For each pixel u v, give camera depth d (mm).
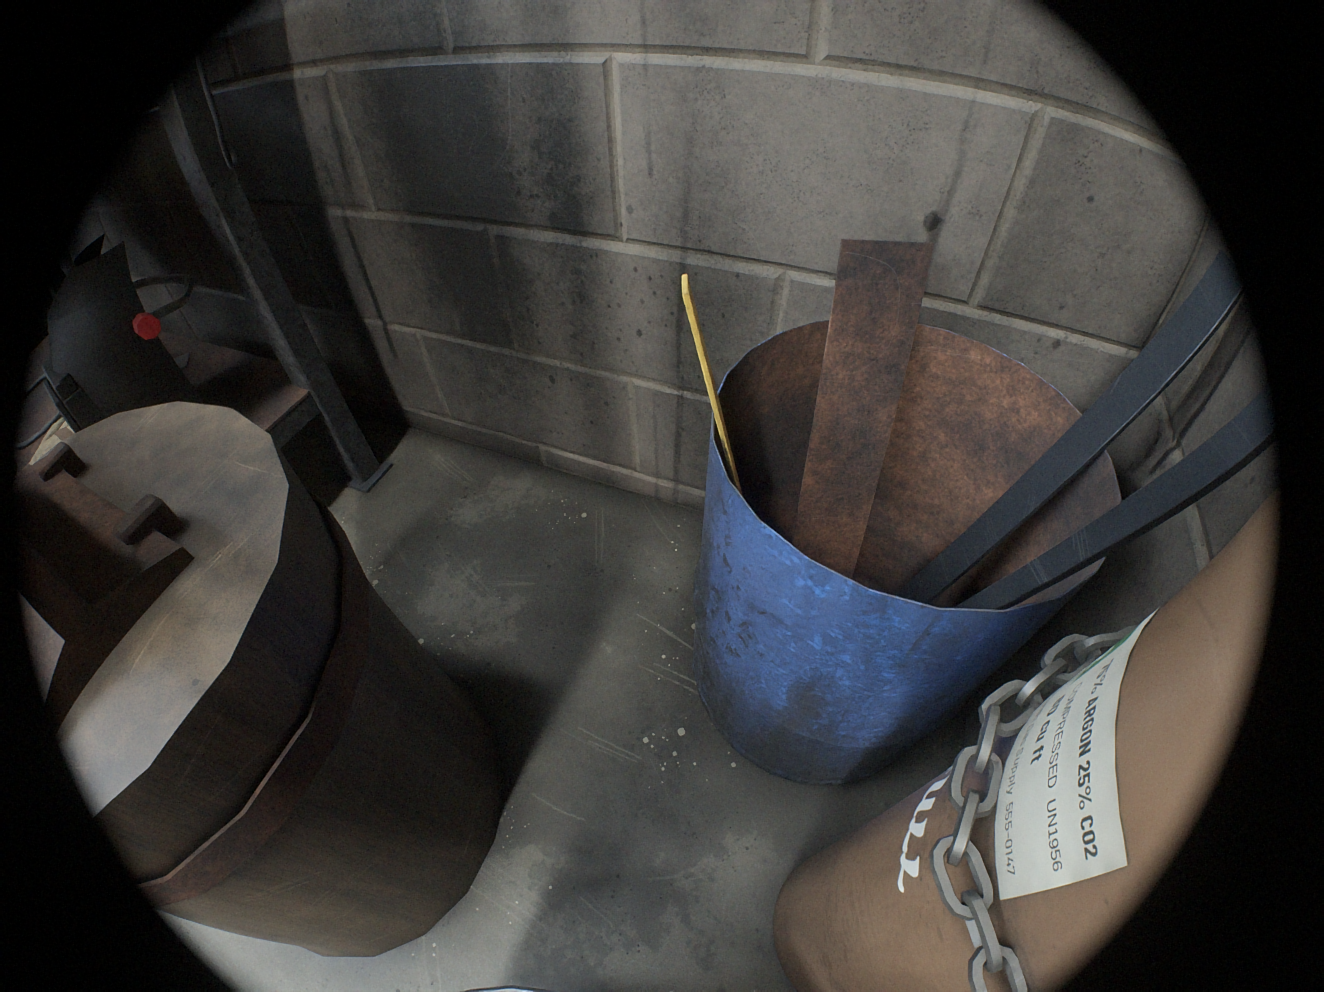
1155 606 396
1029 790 177
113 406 675
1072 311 508
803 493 665
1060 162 423
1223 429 186
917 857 257
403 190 723
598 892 621
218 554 310
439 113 619
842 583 363
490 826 654
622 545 947
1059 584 447
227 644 272
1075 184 430
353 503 1028
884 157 485
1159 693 128
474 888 624
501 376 928
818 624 411
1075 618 523
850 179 512
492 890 623
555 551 943
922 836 260
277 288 762
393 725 449
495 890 623
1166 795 111
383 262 839
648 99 528
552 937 590
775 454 684
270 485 346
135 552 290
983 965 166
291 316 799
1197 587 135
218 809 278
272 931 407
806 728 543
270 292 753
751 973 561
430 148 659
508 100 579
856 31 419
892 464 686
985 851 194
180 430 387
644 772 711
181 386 728
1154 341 379
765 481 718
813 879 465
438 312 874
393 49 575
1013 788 189
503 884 627
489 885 627
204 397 882
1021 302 525
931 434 626
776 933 561
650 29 478
